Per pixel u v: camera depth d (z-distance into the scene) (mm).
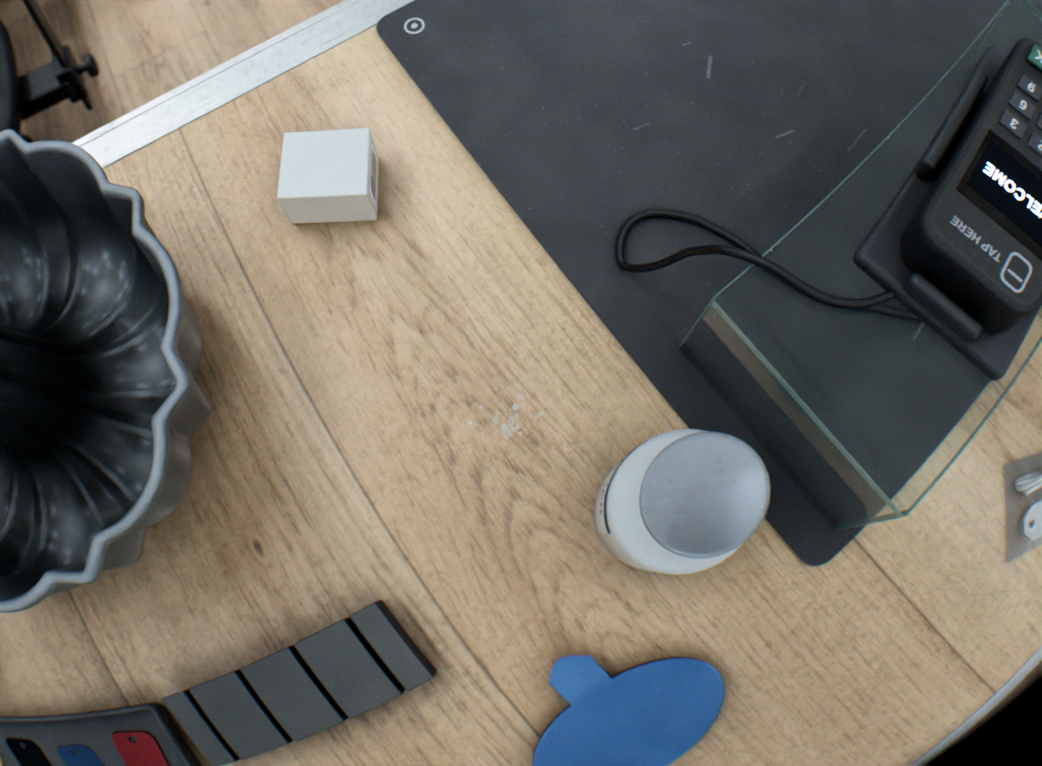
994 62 326
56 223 402
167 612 265
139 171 455
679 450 230
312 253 407
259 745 201
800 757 168
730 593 252
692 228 389
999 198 246
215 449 330
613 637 247
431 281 390
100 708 217
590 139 438
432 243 405
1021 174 251
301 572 283
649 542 228
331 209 407
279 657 238
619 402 331
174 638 255
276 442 332
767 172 406
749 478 218
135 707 213
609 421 325
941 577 223
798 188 396
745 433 306
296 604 271
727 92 448
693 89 453
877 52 452
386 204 425
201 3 1721
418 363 358
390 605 270
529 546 286
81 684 227
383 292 387
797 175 401
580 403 334
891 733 156
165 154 463
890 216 282
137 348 363
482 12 516
